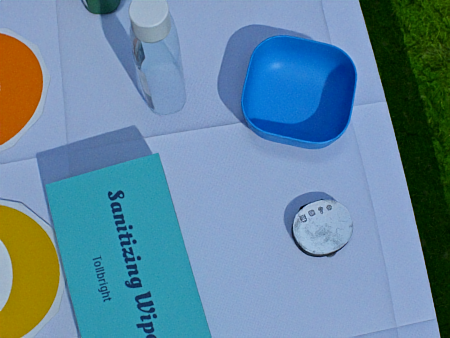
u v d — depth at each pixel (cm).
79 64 66.6
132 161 57.3
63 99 65.5
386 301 59.8
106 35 67.6
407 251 61.2
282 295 60.0
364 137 64.5
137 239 55.3
